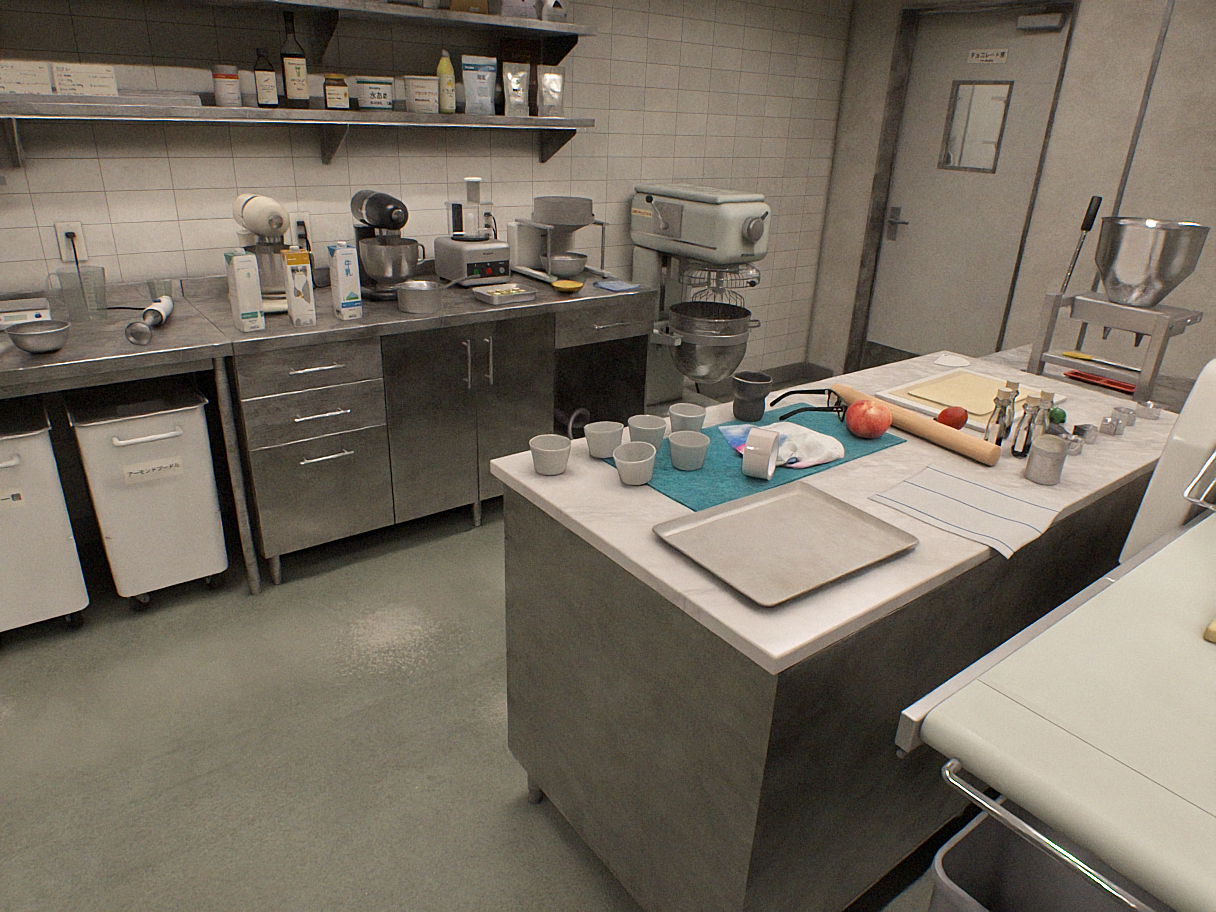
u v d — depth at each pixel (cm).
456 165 319.8
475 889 164.3
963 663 143.3
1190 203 321.3
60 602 226.7
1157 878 71.8
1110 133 338.9
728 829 120.4
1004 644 102.6
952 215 415.8
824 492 144.6
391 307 269.9
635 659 131.2
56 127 239.2
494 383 284.4
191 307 259.7
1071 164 353.8
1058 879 116.6
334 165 291.7
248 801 182.4
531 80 314.5
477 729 207.0
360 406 256.4
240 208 254.5
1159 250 211.9
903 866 173.3
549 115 311.4
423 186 314.6
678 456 152.9
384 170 303.3
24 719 202.9
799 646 105.2
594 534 131.3
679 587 116.9
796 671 107.2
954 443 167.6
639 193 366.2
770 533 133.0
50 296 250.1
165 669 223.3
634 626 129.4
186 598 255.4
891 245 448.0
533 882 166.4
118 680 218.2
